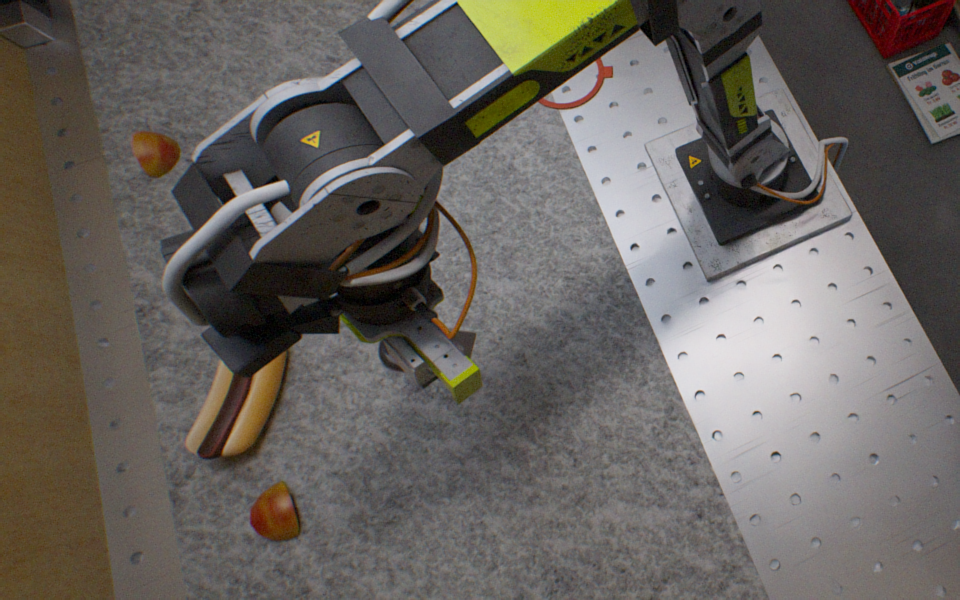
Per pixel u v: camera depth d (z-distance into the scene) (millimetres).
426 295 459
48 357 703
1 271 696
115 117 828
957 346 1682
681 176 800
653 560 678
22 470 632
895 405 734
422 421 718
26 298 709
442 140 323
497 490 697
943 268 1748
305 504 689
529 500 694
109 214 789
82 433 702
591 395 730
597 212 800
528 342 748
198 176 321
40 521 628
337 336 746
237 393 687
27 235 742
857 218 805
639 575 673
